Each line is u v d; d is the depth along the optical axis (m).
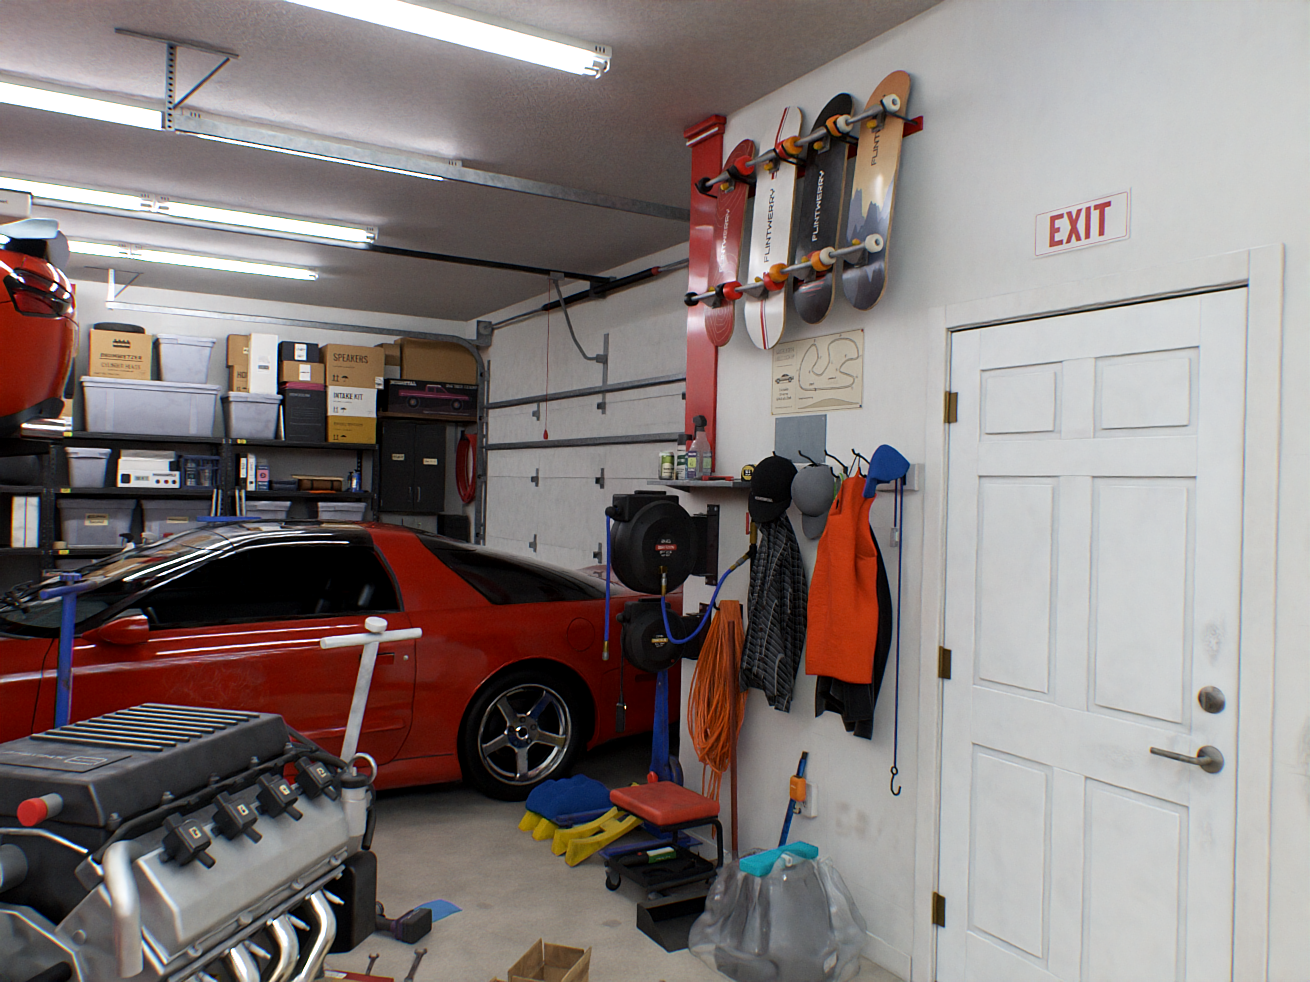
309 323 8.456
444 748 4.675
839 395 3.571
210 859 1.503
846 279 3.372
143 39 3.621
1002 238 2.969
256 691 4.274
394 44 3.610
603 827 4.293
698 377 4.332
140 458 8.012
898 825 3.275
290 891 1.725
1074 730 2.725
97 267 7.677
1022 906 2.856
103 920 1.452
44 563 7.583
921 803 3.170
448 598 4.857
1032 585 2.853
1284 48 2.293
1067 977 2.725
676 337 6.376
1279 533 2.277
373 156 4.023
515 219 5.969
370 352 8.819
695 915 3.672
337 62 3.779
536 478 8.140
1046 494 2.820
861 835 3.423
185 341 8.058
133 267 7.643
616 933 3.515
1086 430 2.715
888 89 3.341
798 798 3.589
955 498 3.105
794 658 3.726
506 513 8.713
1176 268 2.486
